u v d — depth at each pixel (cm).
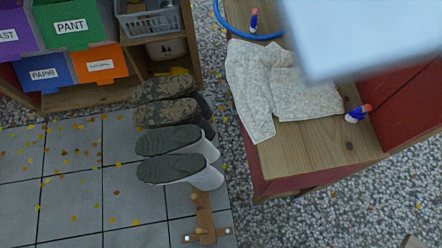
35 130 182.3
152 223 158.1
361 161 70.9
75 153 175.3
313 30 14.6
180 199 163.0
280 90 76.3
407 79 58.9
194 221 157.9
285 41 86.4
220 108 185.7
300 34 14.7
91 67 161.8
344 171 89.3
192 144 122.6
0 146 178.4
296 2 15.5
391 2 14.1
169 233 155.8
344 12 14.5
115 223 158.3
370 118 74.8
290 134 74.2
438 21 13.1
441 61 49.9
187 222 157.8
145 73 180.2
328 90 71.9
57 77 161.8
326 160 71.2
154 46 176.6
